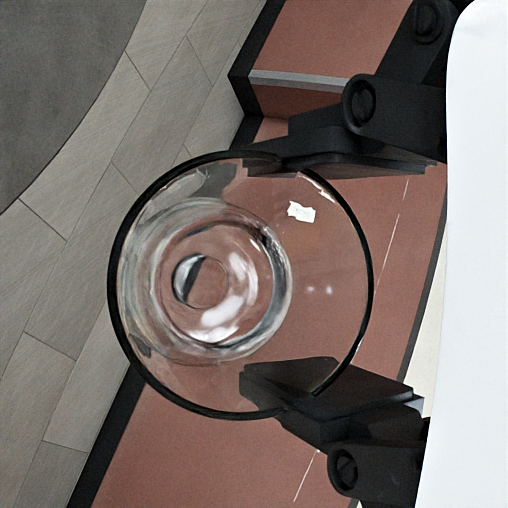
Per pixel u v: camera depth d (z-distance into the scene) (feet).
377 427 0.334
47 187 4.852
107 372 6.402
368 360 5.704
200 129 6.946
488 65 0.184
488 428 0.190
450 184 0.218
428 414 5.175
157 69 5.825
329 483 5.262
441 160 0.247
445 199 6.147
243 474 5.655
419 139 0.260
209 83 6.858
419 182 6.384
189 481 5.836
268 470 5.575
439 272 5.801
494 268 0.191
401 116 0.271
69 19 1.471
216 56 6.840
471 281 0.206
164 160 6.406
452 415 0.215
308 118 0.385
